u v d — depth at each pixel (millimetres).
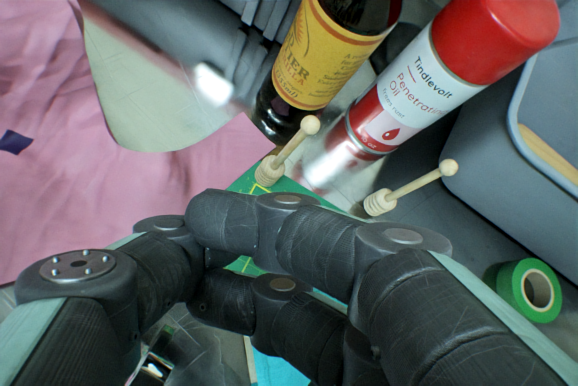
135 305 102
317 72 284
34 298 86
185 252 131
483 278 392
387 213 378
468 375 53
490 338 57
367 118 361
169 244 125
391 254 88
